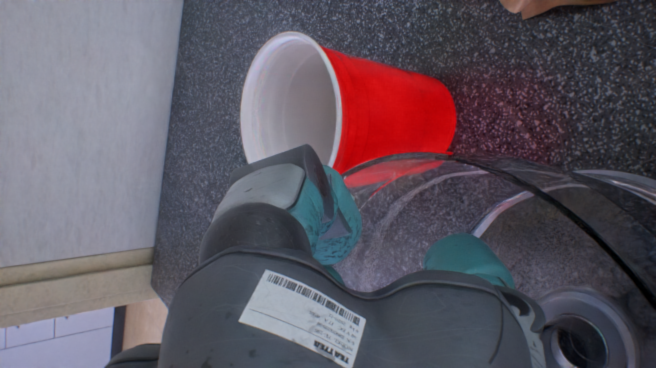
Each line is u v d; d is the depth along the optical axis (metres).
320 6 0.462
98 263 0.734
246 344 0.094
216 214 0.131
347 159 0.298
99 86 0.640
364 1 0.422
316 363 0.094
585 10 0.294
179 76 0.674
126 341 3.375
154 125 0.702
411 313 0.105
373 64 0.325
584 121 0.299
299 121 0.368
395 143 0.323
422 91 0.342
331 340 0.098
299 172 0.143
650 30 0.270
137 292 0.791
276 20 0.512
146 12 0.638
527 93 0.324
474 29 0.349
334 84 0.278
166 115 0.707
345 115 0.283
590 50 0.294
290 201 0.128
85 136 0.654
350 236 0.184
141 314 3.146
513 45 0.329
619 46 0.282
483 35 0.344
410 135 0.330
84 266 0.723
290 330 0.097
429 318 0.103
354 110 0.291
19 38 0.570
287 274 0.106
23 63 0.582
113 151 0.683
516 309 0.169
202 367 0.093
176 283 0.721
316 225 0.134
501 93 0.337
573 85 0.302
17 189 0.631
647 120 0.274
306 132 0.371
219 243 0.115
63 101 0.623
